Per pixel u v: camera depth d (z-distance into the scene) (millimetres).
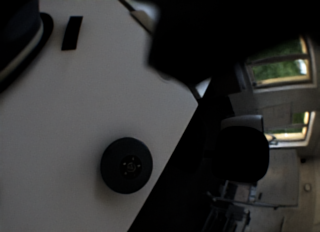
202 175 1875
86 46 173
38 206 101
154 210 1162
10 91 58
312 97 1313
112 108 236
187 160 787
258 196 1368
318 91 1030
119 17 216
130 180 224
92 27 169
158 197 1214
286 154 1419
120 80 247
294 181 1058
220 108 2572
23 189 83
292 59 1257
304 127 2119
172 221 1352
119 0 203
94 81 203
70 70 160
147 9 280
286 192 1068
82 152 189
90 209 184
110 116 234
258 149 706
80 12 124
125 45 247
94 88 204
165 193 1289
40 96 120
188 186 1599
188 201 1598
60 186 148
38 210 98
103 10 171
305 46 737
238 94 2776
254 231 2301
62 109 159
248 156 721
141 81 290
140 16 257
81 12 126
